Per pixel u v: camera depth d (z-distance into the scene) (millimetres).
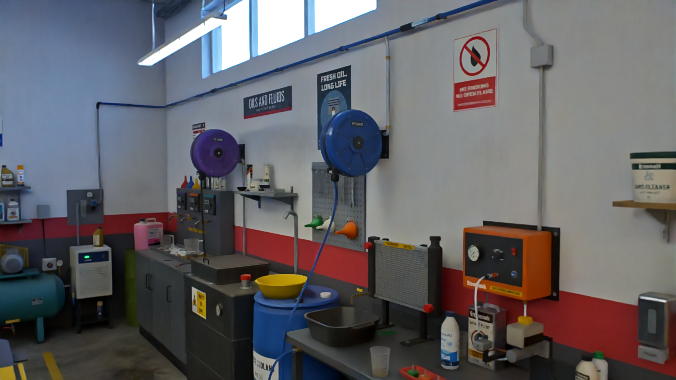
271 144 4521
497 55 2579
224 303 3734
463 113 2772
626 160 2094
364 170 3155
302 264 4158
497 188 2608
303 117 4081
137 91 6643
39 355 5264
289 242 4316
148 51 6704
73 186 6260
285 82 4294
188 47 6110
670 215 1969
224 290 3777
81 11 6245
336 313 3135
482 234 2438
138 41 6629
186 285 4380
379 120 3335
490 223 2634
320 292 3564
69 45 6184
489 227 2536
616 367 2151
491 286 2408
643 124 2038
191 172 6149
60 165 6173
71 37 6193
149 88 6727
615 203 1936
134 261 6168
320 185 3838
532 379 2229
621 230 2119
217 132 4788
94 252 6007
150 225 6304
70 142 6225
